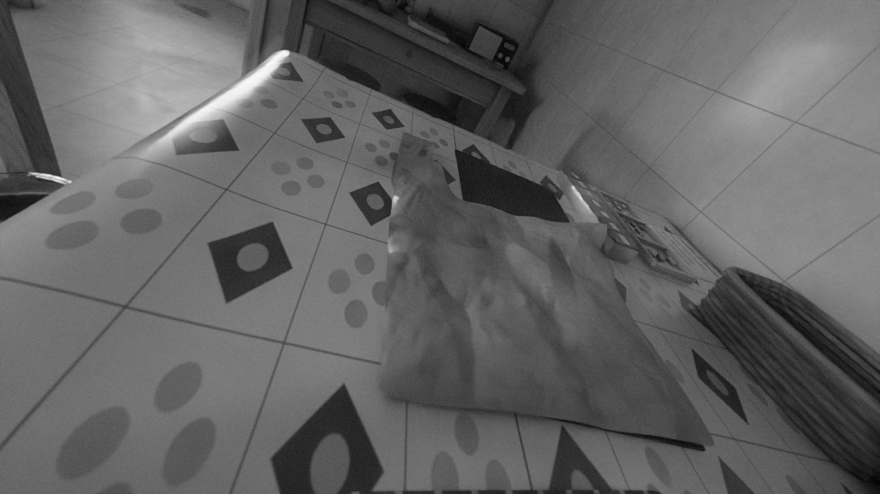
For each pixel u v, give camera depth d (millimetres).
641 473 229
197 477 138
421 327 236
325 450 163
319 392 181
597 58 1271
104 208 202
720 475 258
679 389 292
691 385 328
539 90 1632
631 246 469
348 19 1305
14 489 118
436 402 201
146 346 163
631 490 214
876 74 558
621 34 1184
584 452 222
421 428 190
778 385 366
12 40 444
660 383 283
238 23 2884
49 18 1754
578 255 403
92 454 131
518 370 238
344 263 259
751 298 399
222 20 2776
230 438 151
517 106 1813
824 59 626
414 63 1404
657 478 231
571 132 1277
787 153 627
